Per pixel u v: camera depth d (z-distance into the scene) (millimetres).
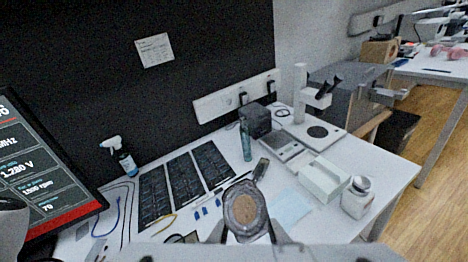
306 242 465
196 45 825
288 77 1189
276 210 551
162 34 739
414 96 2187
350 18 1261
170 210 640
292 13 1016
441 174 1286
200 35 817
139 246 84
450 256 908
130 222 642
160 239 562
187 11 754
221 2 805
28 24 549
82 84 674
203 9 781
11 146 418
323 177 561
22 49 563
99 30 639
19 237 301
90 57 656
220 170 769
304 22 1081
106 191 815
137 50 721
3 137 404
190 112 938
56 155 469
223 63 923
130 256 77
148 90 798
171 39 766
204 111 909
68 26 596
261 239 498
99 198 580
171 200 688
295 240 475
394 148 1431
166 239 540
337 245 77
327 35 1217
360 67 1093
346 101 916
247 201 112
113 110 760
